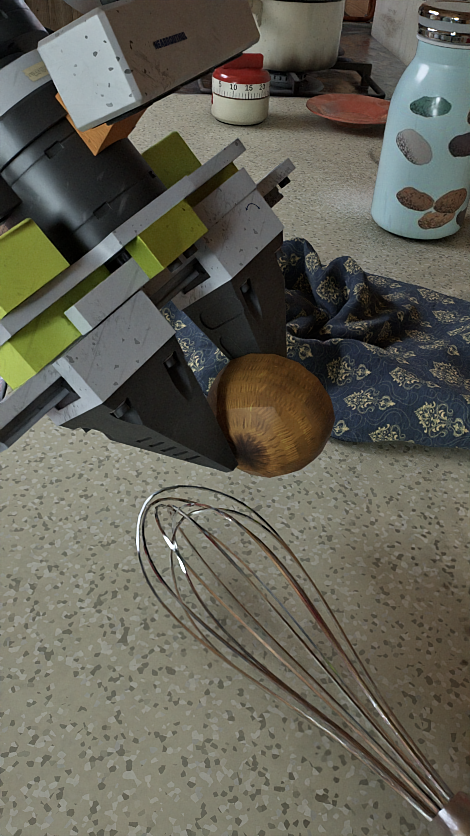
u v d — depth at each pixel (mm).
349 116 873
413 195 583
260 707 273
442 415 386
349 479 375
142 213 250
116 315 248
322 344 417
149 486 363
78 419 259
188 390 272
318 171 731
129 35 190
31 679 277
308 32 972
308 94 987
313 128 842
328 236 609
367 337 455
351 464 384
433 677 287
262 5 958
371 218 644
